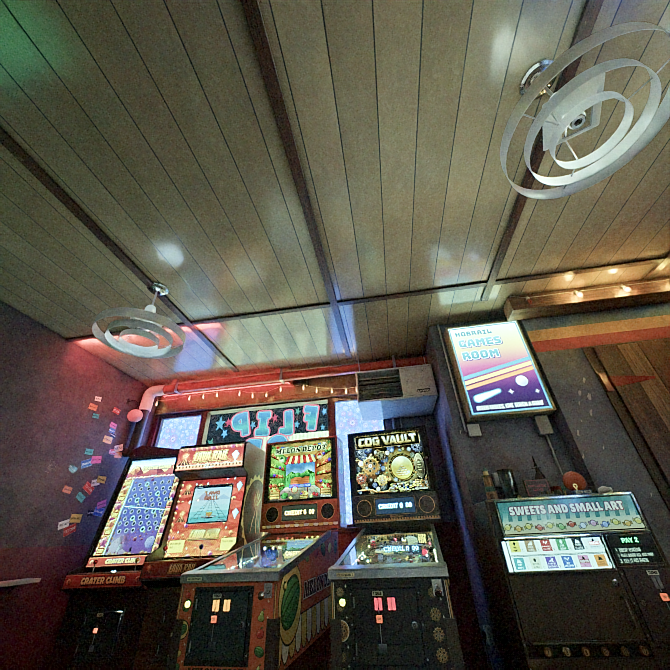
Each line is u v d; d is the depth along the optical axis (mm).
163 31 1223
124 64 1301
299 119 1500
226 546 2490
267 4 1173
